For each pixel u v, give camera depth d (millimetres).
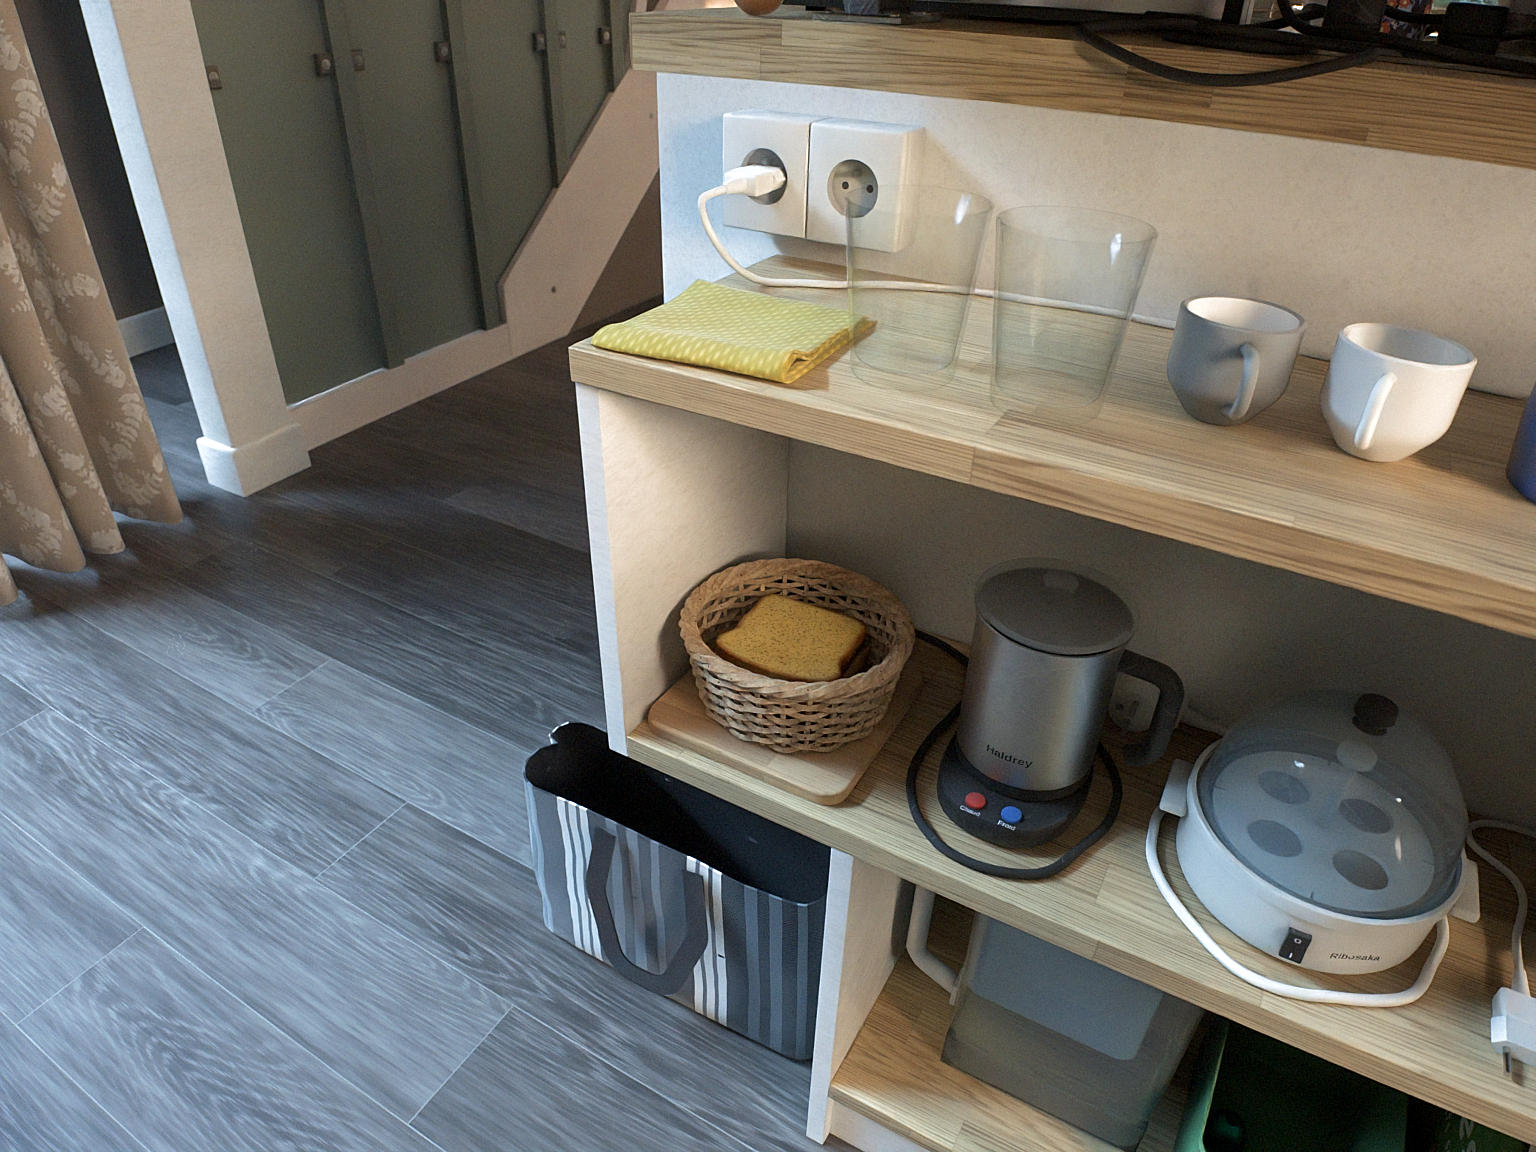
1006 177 649
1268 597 696
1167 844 662
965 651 841
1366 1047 535
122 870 1142
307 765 1303
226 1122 897
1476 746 668
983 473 480
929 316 641
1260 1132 802
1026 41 603
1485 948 590
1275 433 498
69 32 2205
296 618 1584
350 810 1238
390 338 2209
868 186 669
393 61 2010
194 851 1172
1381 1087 773
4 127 1383
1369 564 407
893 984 926
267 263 1903
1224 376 475
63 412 1534
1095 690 616
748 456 785
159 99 1563
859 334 607
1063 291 667
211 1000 1004
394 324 2207
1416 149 528
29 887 1114
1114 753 737
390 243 2148
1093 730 642
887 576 861
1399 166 536
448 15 2074
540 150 2462
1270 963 582
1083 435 489
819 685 663
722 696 708
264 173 1839
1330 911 538
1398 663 669
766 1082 952
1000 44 611
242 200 1817
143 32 1507
